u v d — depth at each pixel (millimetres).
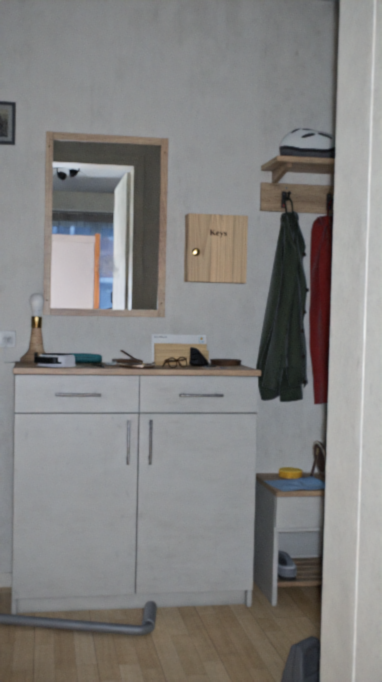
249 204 3521
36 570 3077
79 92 3378
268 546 3327
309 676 2288
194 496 3168
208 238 3408
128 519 3128
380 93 1349
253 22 3488
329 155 3339
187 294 3493
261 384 3498
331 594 1603
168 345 3410
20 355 3385
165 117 3443
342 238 1573
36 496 3065
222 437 3176
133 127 3422
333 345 1613
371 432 1365
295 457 3607
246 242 3436
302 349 3403
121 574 3133
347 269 1545
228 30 3471
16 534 3059
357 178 1502
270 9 3498
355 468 1427
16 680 2567
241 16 3478
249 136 3507
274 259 3437
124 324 3453
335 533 1586
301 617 3145
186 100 3454
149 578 3152
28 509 3062
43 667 2663
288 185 3526
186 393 3144
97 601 3173
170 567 3165
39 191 3368
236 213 3513
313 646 2319
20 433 3044
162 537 3154
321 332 3494
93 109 3390
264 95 3510
